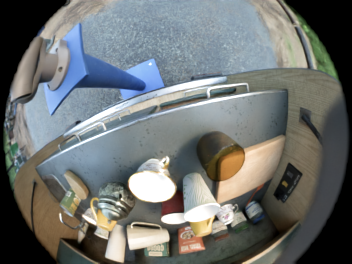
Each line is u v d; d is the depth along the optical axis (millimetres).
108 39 678
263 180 312
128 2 444
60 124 946
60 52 68
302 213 114
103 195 194
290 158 248
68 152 212
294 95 180
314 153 125
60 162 222
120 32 669
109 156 230
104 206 175
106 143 216
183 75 959
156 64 890
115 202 191
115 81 357
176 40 799
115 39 699
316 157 114
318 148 107
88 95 900
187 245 324
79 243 242
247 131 240
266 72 268
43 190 235
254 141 255
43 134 913
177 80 975
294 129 216
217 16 648
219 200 309
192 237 355
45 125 872
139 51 811
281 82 217
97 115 583
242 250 245
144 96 581
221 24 705
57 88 111
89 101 929
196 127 223
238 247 274
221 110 213
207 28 740
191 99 571
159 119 209
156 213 341
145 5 526
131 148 227
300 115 174
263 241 226
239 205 402
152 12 600
